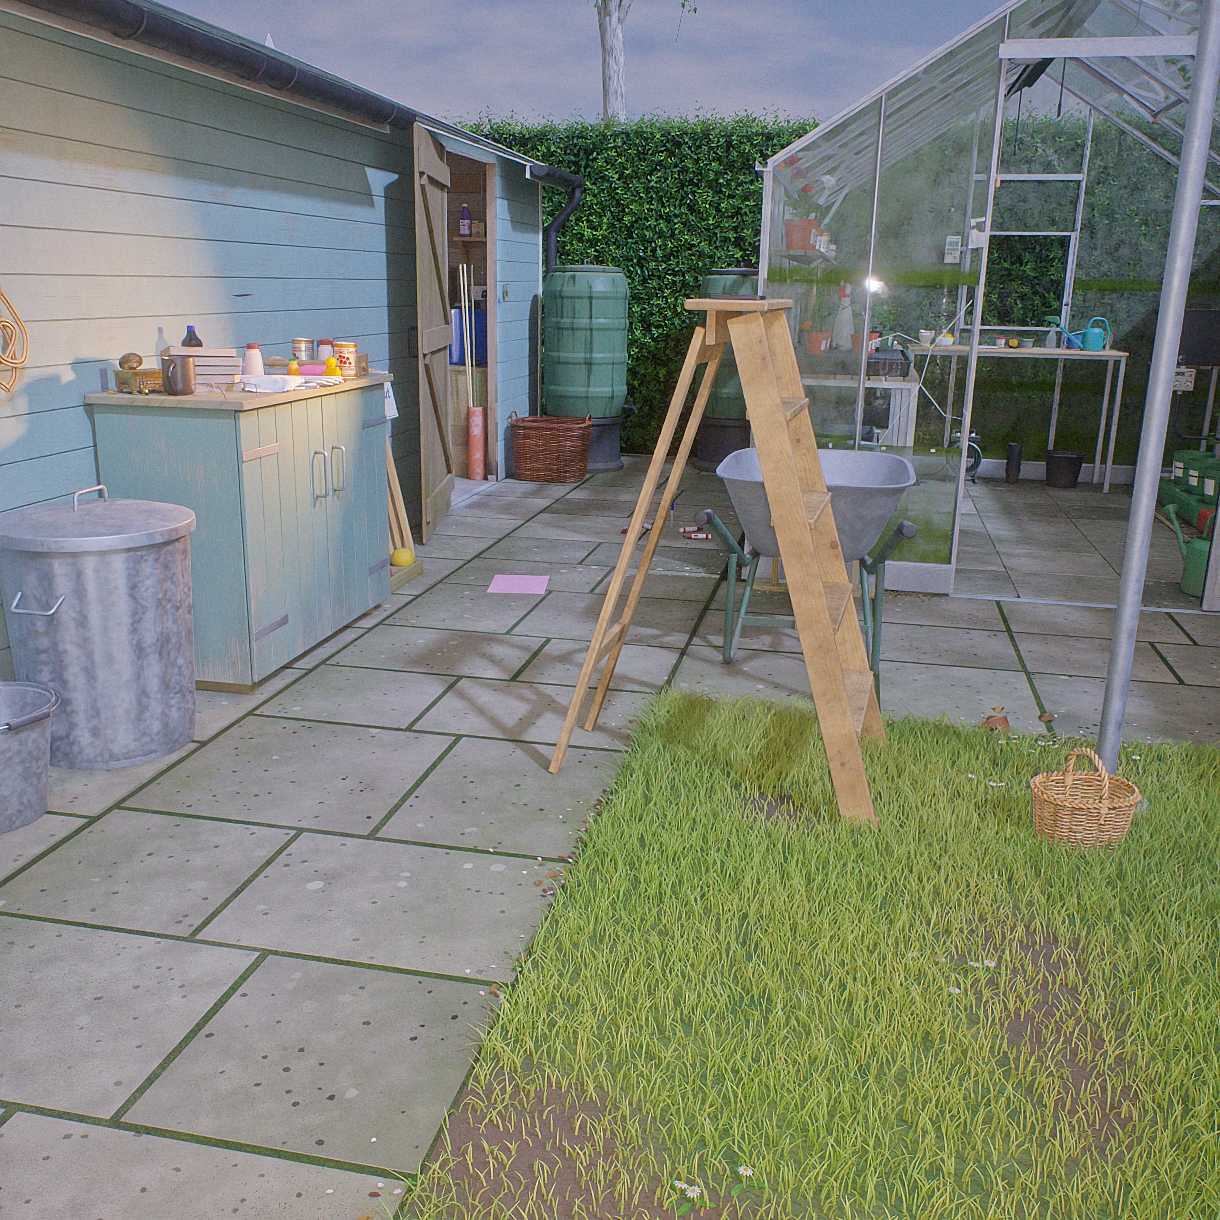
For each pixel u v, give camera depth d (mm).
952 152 7180
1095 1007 1899
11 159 2814
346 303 4690
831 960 1997
